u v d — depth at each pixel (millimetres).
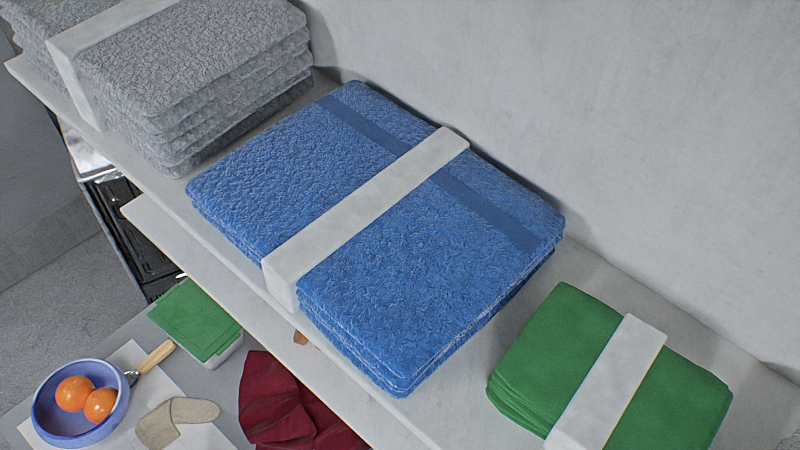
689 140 580
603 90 612
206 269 1171
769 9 469
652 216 664
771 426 638
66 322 2596
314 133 779
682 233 650
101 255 2796
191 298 1546
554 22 604
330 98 821
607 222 714
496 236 697
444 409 636
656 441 576
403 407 635
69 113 864
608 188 682
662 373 616
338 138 775
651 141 609
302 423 1440
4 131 2260
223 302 1131
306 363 1068
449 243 688
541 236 699
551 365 616
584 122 651
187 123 761
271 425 1425
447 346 635
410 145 776
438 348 619
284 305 693
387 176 737
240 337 1546
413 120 804
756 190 564
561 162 707
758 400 654
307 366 1064
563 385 605
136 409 1477
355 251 678
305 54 870
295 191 720
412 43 759
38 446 1419
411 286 655
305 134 778
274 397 1494
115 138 840
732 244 616
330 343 674
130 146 818
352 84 840
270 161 748
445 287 657
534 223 709
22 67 916
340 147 766
